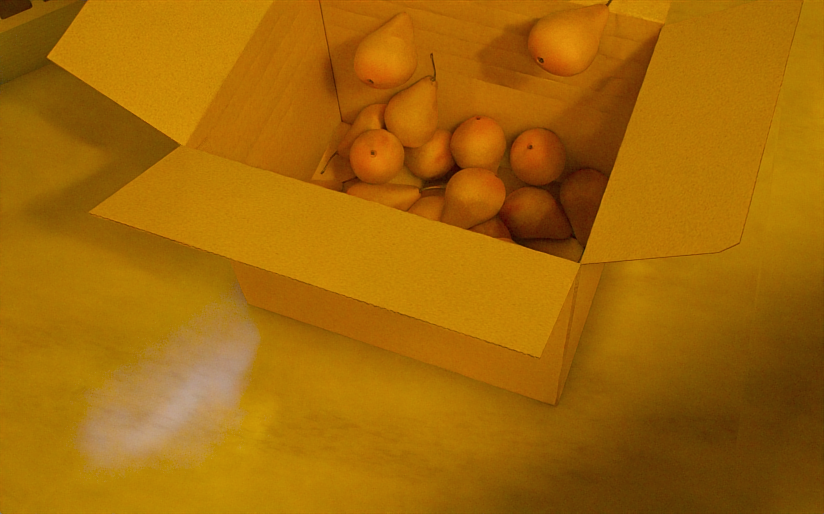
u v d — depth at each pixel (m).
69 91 1.455
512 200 1.231
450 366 1.178
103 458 1.163
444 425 1.158
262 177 0.944
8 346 1.246
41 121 1.429
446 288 0.825
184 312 1.255
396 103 1.235
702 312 1.211
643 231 0.860
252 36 1.054
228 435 1.168
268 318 1.244
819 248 1.246
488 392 1.175
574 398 1.165
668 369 1.176
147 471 1.151
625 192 0.905
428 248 0.874
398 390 1.184
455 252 0.873
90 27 0.965
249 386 1.198
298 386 1.194
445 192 1.200
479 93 1.226
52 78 1.470
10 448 1.176
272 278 1.160
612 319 1.214
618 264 1.252
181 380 1.208
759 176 1.306
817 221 1.266
